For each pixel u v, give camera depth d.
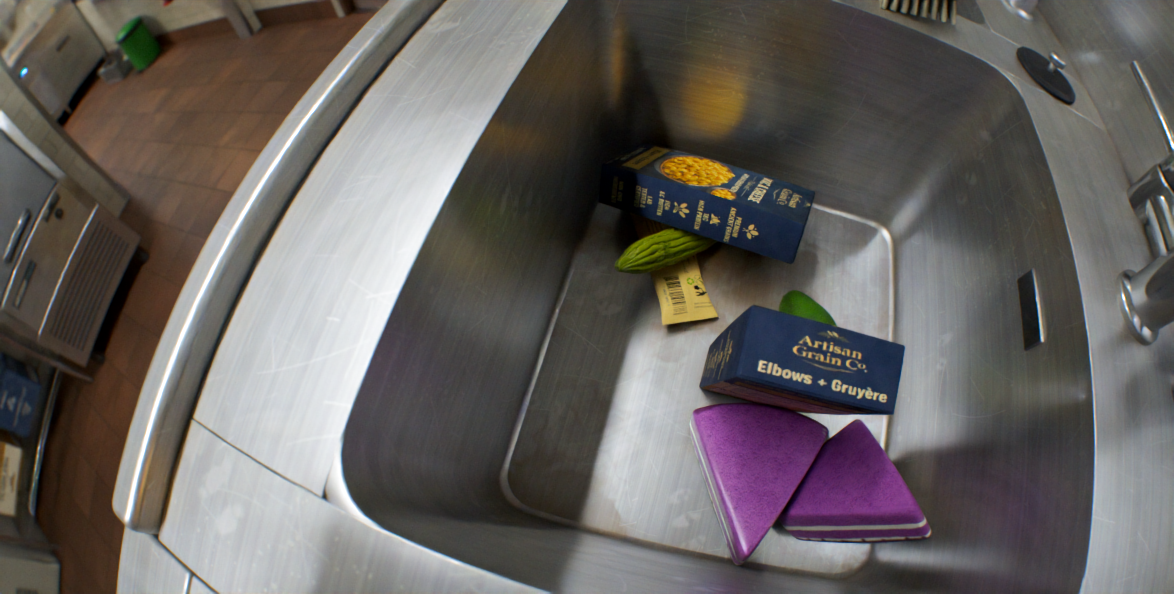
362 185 0.232
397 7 0.272
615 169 0.462
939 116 0.378
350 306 0.203
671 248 0.457
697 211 0.445
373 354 0.195
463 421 0.317
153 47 1.803
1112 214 0.242
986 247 0.336
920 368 0.411
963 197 0.384
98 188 1.158
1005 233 0.309
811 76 0.396
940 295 0.403
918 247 0.467
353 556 0.158
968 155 0.378
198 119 1.527
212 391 0.183
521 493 0.421
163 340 0.170
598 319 0.492
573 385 0.464
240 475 0.168
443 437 0.288
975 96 0.338
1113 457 0.169
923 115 0.385
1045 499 0.201
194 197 1.331
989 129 0.341
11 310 0.578
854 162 0.475
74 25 1.443
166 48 1.922
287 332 0.197
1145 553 0.141
